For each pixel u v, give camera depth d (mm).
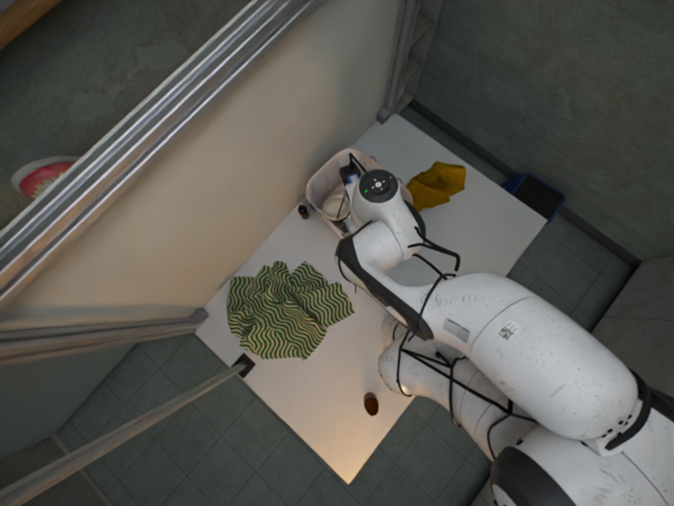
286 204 925
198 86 368
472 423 392
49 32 679
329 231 980
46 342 456
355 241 474
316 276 949
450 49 1460
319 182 856
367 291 444
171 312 791
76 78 776
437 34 1445
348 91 759
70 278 452
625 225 1554
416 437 1589
